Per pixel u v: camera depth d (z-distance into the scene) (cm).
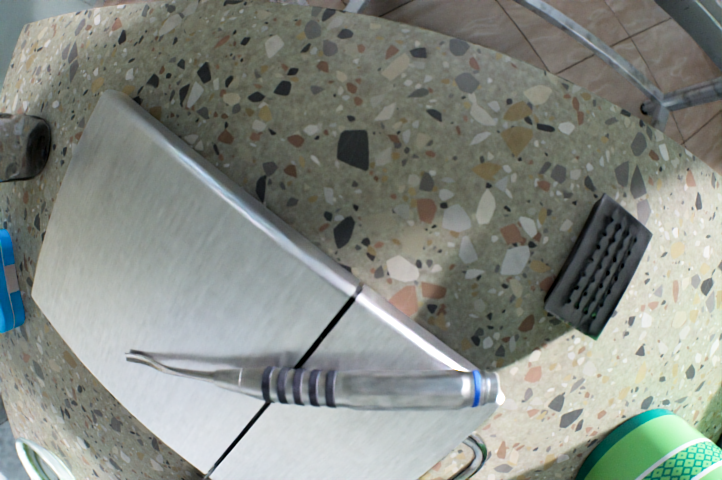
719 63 13.2
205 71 14.0
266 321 13.2
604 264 12.4
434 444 13.3
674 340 13.5
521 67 12.7
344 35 13.2
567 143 12.9
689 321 13.3
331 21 13.1
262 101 13.9
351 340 12.9
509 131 13.2
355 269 14.6
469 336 14.5
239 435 15.6
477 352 14.6
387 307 13.4
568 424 14.7
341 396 11.9
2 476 33.6
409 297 14.5
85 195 13.3
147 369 14.3
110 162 13.0
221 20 13.5
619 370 14.1
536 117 12.9
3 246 16.0
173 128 14.5
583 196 13.2
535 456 15.2
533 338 14.3
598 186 13.0
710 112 84.1
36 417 19.5
